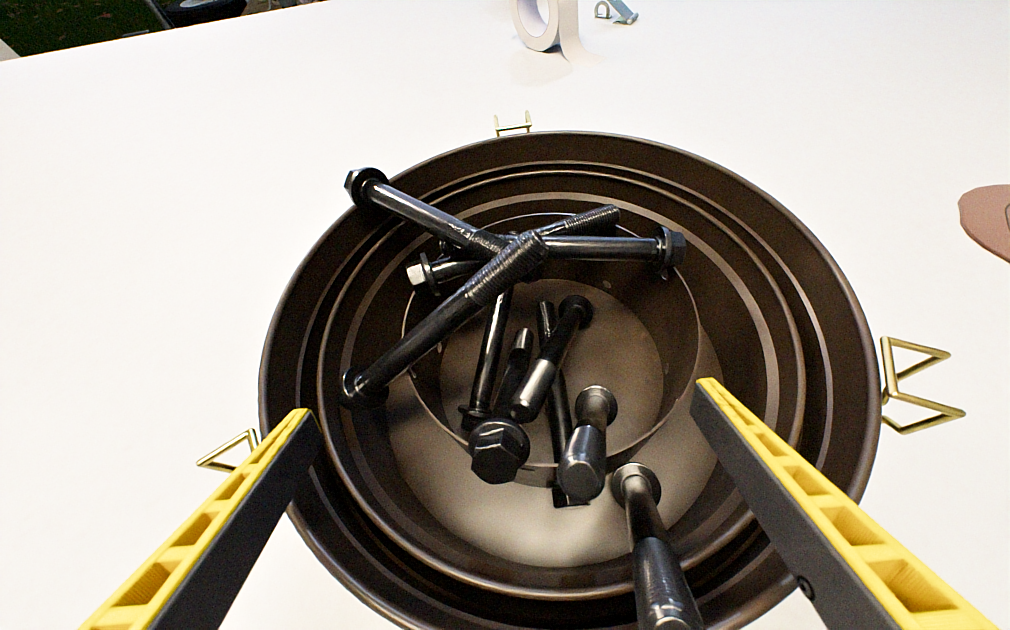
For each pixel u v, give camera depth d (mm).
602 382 183
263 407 111
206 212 302
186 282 255
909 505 143
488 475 104
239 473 74
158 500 170
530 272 116
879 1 429
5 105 488
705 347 189
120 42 611
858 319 110
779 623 127
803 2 447
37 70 563
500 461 102
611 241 145
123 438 190
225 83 463
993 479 146
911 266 208
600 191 200
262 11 1796
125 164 362
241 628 140
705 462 158
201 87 462
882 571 54
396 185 178
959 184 243
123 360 220
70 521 168
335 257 163
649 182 190
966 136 271
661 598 60
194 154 362
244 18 628
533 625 97
